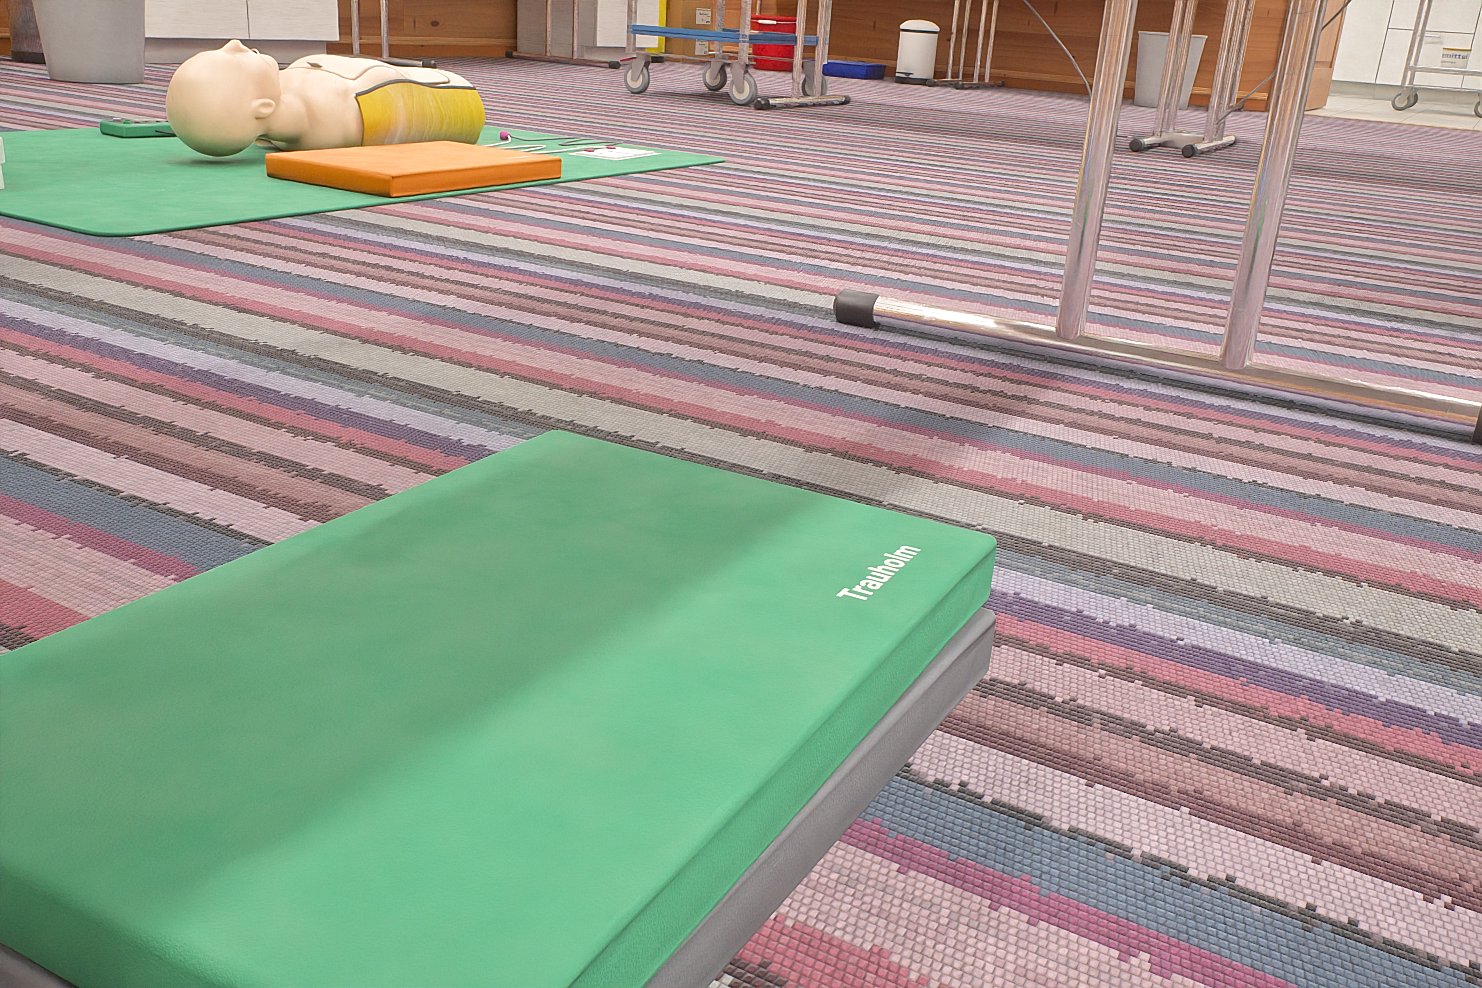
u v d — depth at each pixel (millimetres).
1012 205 2273
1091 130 1137
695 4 6766
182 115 1976
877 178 2515
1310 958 449
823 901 460
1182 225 2178
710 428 964
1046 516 838
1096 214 1158
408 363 1074
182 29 4115
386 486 809
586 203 1963
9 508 738
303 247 1501
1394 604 742
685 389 1057
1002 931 451
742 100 4086
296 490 793
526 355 1122
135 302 1205
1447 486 952
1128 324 1408
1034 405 1081
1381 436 1064
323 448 867
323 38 4603
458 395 999
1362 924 468
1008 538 797
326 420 922
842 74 6343
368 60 2209
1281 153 1066
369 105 2124
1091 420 1051
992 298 1491
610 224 1797
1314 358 1314
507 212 1835
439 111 2302
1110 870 488
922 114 4285
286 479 809
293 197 1795
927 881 475
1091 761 560
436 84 2340
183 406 930
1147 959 443
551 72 5117
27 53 3782
